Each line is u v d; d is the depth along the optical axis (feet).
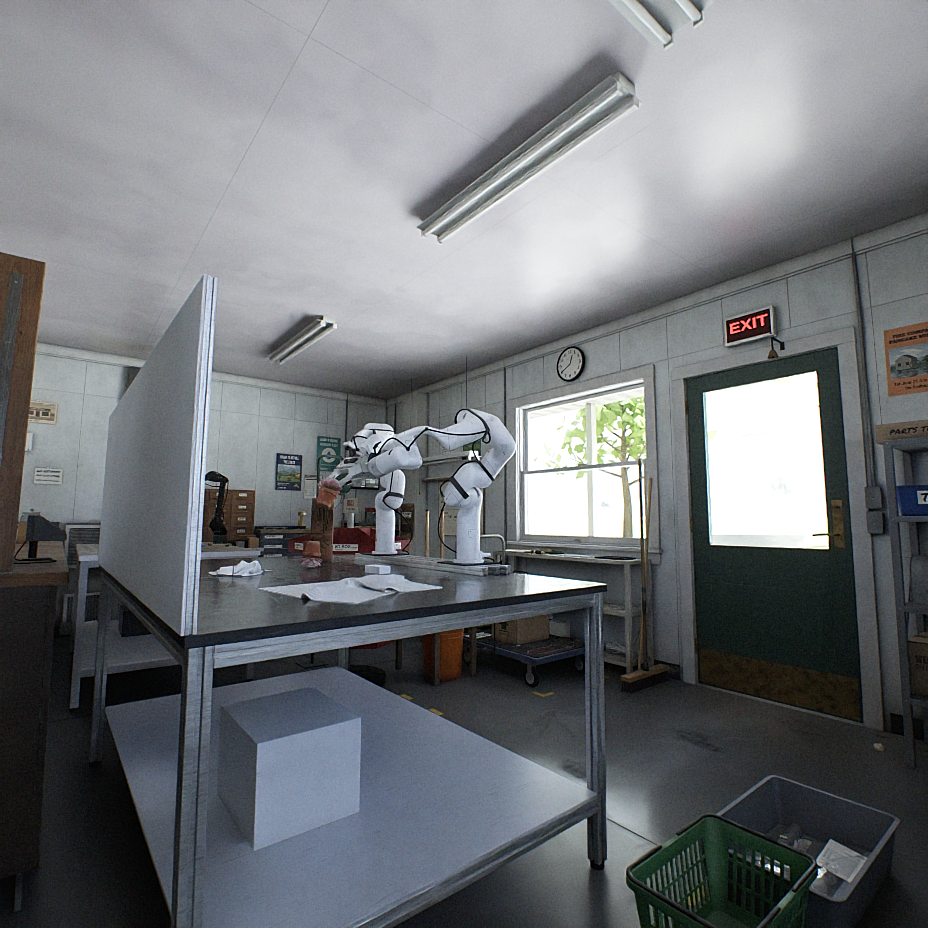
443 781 5.486
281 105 6.484
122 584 5.197
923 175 7.665
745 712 9.514
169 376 3.912
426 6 5.200
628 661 11.413
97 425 16.104
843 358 9.420
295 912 3.601
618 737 8.442
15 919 4.405
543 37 5.541
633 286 11.571
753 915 4.400
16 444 4.835
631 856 5.409
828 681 9.284
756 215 8.797
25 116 6.593
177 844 2.945
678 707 9.796
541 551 13.837
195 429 3.130
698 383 11.666
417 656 13.451
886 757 7.618
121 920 4.444
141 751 6.091
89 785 6.734
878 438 8.123
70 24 5.339
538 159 7.253
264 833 4.338
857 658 8.976
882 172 7.625
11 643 4.657
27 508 14.866
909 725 7.325
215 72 5.980
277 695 5.583
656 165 7.578
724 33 5.456
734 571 10.747
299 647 3.454
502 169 7.469
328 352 16.293
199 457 3.145
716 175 7.779
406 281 11.394
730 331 10.995
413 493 19.594
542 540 15.162
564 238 9.606
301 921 3.519
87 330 14.344
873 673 8.722
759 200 8.377
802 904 4.004
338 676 9.157
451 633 11.482
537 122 6.768
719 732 8.618
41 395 15.284
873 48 5.579
